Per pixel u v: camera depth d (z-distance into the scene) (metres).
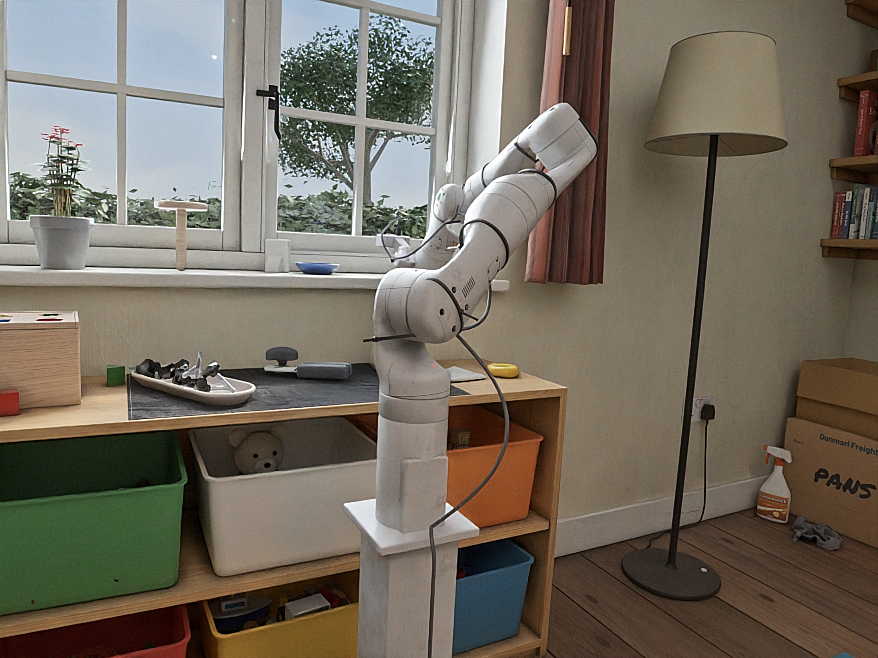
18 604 0.913
